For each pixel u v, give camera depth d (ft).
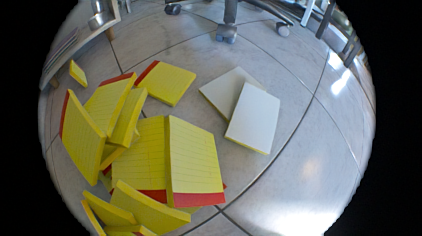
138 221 0.321
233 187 0.564
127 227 0.266
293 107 0.798
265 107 0.714
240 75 0.849
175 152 0.433
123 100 0.466
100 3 0.823
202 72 0.888
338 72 1.184
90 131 0.307
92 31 0.847
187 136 0.521
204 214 0.492
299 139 0.688
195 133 0.567
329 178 0.537
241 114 0.678
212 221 0.474
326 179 0.538
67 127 0.316
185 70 0.846
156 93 0.753
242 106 0.697
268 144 0.634
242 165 0.618
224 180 0.581
